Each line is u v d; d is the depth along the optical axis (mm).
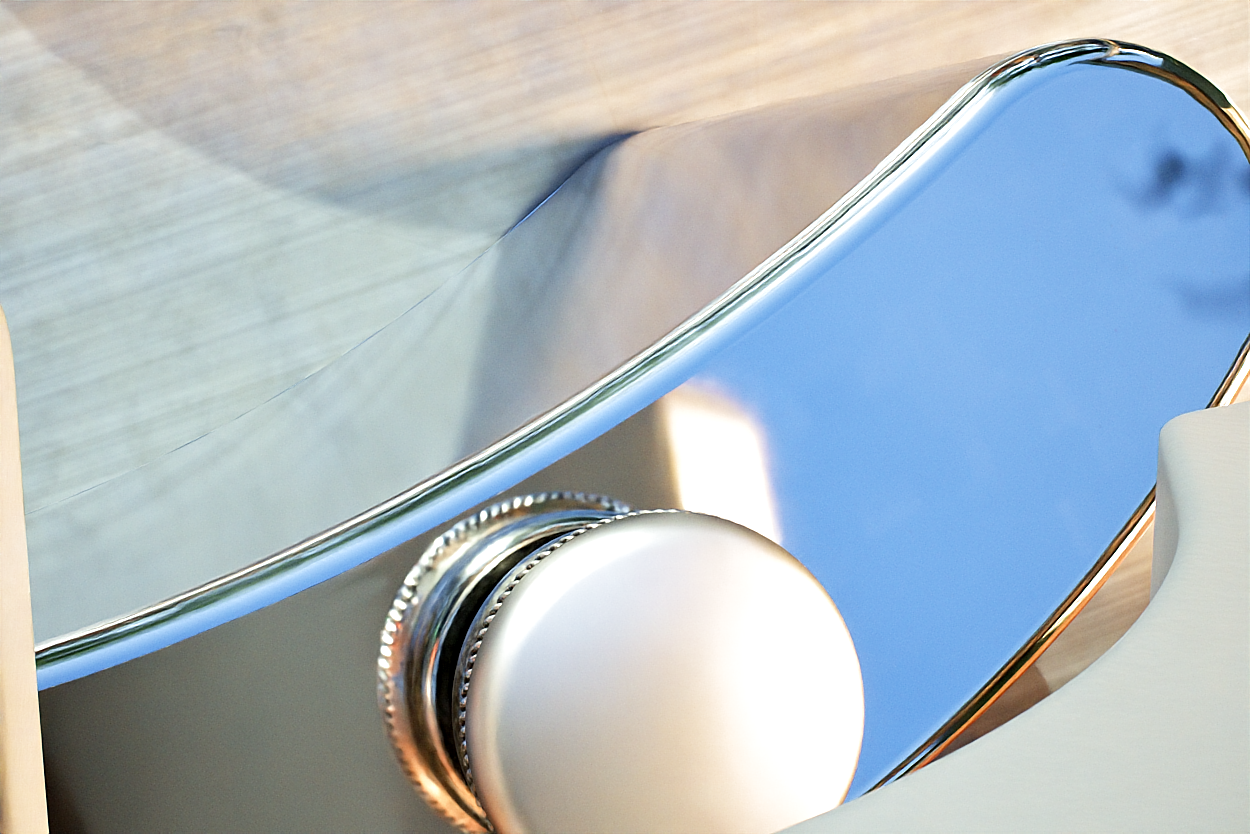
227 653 161
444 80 249
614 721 152
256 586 161
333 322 247
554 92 251
